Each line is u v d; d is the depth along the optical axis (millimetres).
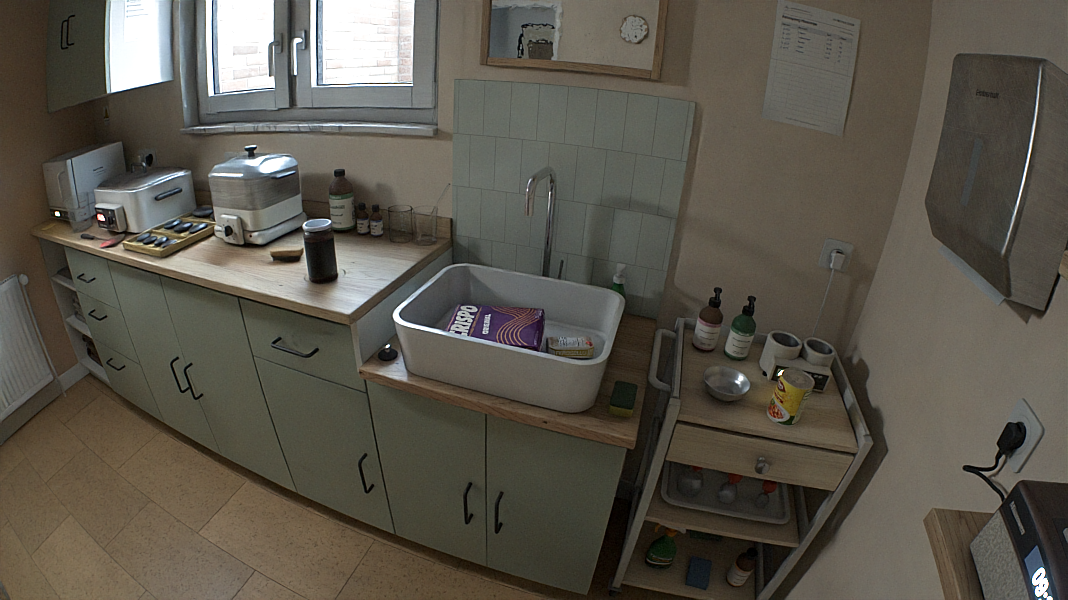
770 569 1349
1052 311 424
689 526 1110
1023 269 432
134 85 1277
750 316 1109
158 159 1661
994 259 468
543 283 1219
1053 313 421
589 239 1300
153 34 1267
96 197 1358
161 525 1329
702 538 1423
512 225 1346
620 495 1712
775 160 1069
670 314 1341
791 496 1188
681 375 1091
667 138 1119
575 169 1222
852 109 950
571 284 1199
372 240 1367
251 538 1383
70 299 1788
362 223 1378
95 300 1454
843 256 1087
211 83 1497
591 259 1325
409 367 1044
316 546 1409
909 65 848
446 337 956
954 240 596
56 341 1734
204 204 1660
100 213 1324
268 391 1257
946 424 669
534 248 1359
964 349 656
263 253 1249
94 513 1269
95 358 1878
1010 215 424
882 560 749
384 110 1376
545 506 1121
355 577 1332
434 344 977
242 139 1486
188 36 1398
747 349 1141
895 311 961
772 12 909
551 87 1139
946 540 391
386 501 1320
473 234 1394
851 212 1061
